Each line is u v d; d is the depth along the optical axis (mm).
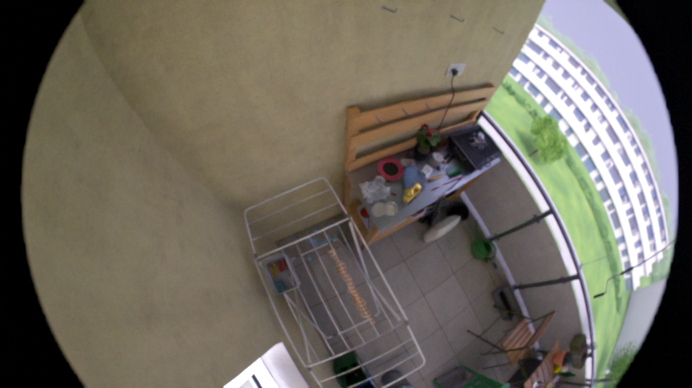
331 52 538
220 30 314
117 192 229
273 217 1359
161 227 368
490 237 1773
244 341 484
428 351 1400
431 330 1495
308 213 1599
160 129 424
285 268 894
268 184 1004
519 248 1408
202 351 285
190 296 368
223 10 271
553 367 626
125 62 194
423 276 1728
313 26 431
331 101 734
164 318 238
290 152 882
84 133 126
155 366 136
